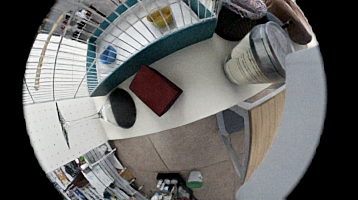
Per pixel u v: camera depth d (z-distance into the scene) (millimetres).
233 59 95
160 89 124
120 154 1268
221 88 152
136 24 172
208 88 158
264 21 64
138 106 194
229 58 109
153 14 143
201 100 162
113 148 1302
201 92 161
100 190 429
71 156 75
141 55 129
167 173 1044
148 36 167
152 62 174
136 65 154
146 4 161
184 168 987
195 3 101
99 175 648
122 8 139
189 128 926
